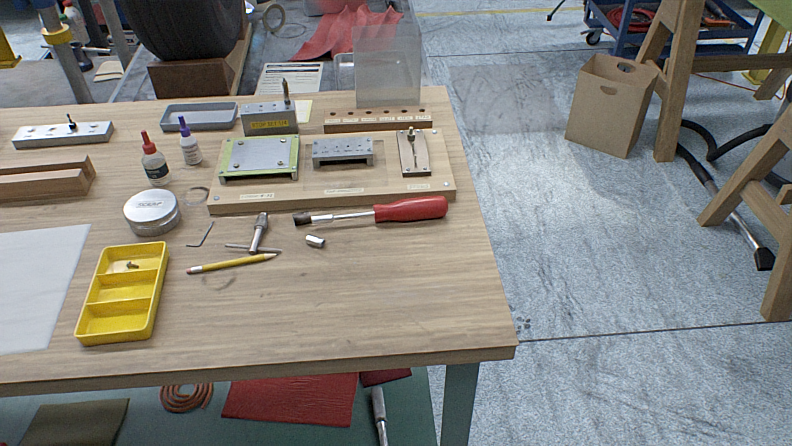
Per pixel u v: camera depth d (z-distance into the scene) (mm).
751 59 2268
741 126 2487
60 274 687
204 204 780
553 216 2069
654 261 1899
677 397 1530
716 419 1482
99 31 2110
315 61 1256
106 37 2707
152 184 813
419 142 838
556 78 2814
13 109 969
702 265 1883
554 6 3469
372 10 1458
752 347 1644
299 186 778
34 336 619
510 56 2991
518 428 1471
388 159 821
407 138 843
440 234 732
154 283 672
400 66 1229
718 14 2838
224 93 1105
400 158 809
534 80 2802
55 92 1869
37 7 1312
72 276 684
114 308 637
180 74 1072
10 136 908
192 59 1072
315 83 1182
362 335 617
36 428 1242
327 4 1415
